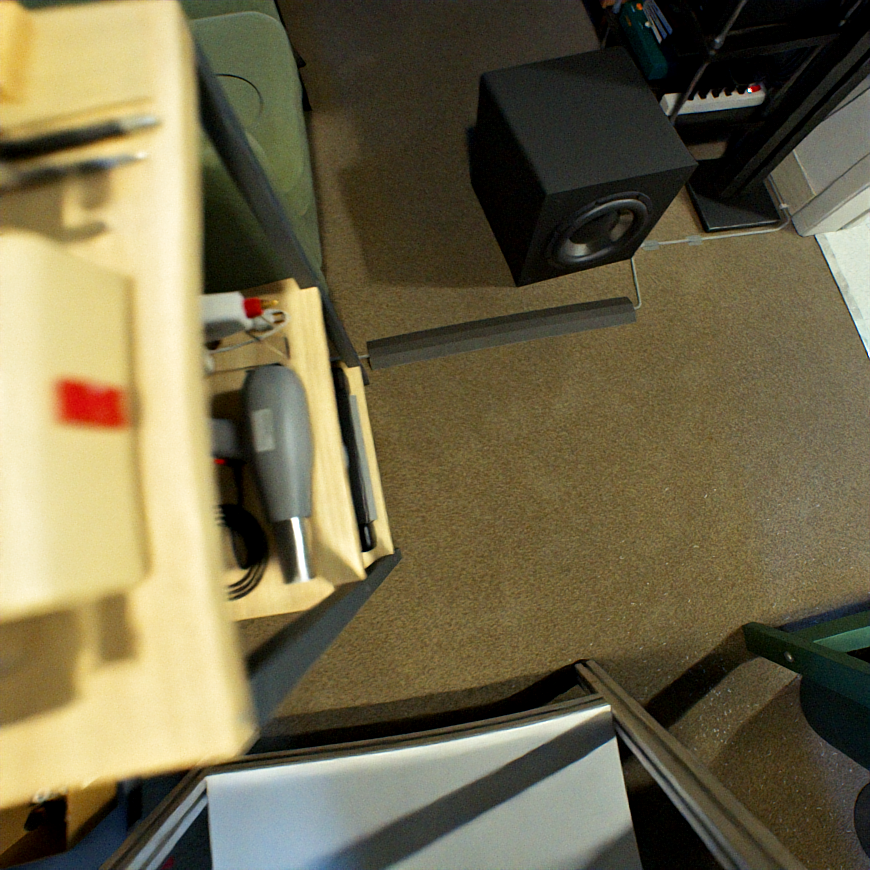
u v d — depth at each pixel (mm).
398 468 978
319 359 544
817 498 958
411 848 619
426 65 1228
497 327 1032
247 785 637
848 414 1001
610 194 769
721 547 938
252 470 453
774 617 904
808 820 820
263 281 690
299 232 671
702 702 869
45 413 138
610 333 1041
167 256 197
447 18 1273
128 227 201
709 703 868
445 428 995
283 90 706
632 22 1045
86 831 626
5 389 132
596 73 783
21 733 155
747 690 872
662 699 872
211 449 470
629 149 743
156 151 211
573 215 803
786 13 818
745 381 1018
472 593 924
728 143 1172
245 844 620
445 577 931
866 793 820
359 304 1056
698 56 1014
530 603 919
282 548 444
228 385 538
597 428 995
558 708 698
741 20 813
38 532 127
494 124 816
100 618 164
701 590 919
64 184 207
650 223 920
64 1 701
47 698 157
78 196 205
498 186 928
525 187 792
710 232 1105
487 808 631
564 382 1016
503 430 994
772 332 1046
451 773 643
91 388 151
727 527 947
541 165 734
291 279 567
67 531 136
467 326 1037
